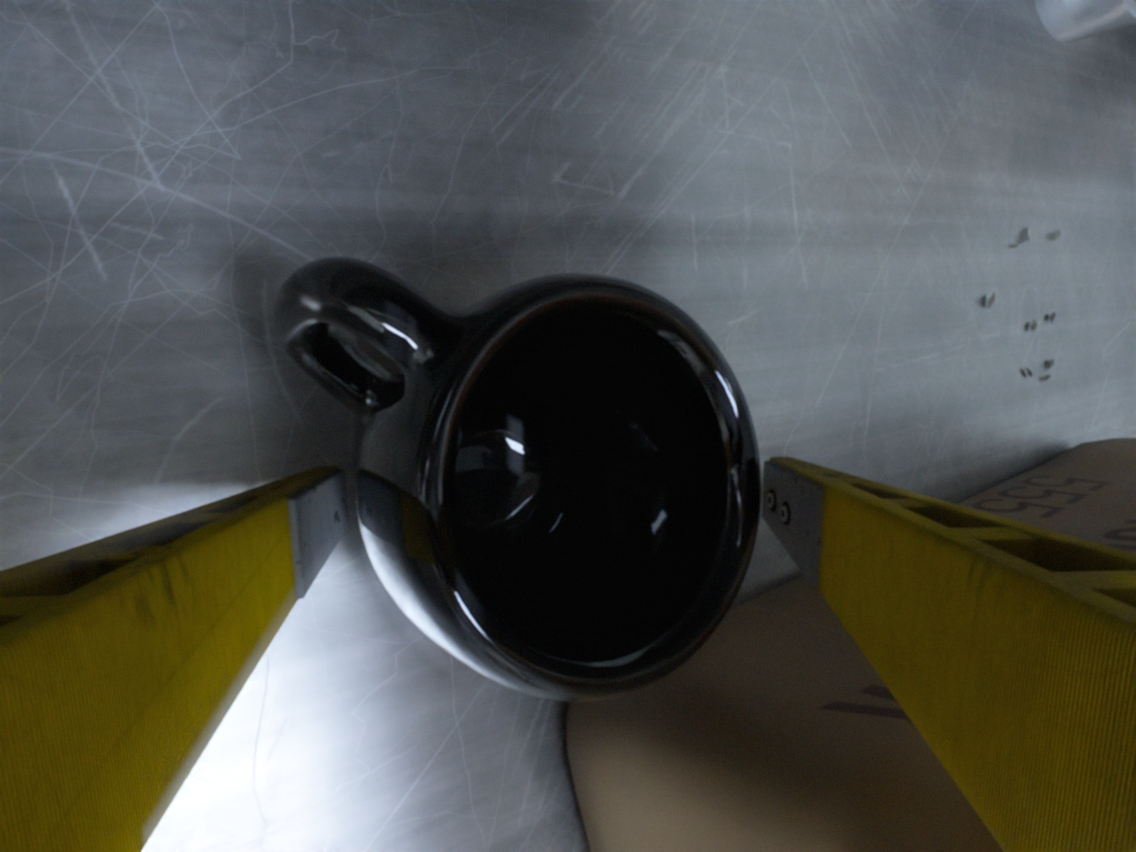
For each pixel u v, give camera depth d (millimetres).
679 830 126
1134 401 340
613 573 131
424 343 93
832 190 226
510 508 150
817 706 126
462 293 154
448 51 156
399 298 94
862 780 103
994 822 60
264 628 85
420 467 90
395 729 140
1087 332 317
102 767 54
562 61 172
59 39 118
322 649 134
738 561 117
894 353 238
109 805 55
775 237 210
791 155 216
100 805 54
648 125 186
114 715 56
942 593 67
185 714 67
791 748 114
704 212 195
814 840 102
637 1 187
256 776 127
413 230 149
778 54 216
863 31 240
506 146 163
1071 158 320
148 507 120
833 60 230
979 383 266
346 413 139
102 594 55
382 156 147
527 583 136
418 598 94
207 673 71
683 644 110
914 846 91
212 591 72
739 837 113
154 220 124
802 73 221
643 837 136
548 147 169
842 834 99
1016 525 71
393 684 141
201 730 70
